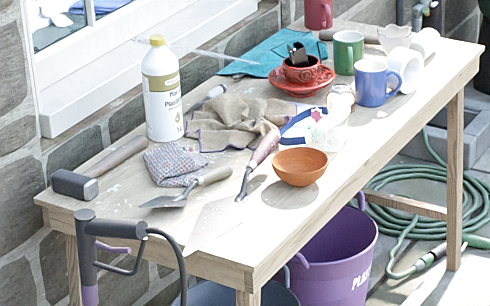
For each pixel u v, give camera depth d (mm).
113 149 2513
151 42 2441
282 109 2628
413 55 2662
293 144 2441
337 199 2349
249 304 2172
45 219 2360
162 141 2525
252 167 2299
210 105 2603
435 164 3890
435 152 3875
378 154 2489
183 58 2857
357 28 3089
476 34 4712
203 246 2136
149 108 2497
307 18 3084
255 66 2836
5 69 2249
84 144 2532
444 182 3774
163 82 2455
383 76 2604
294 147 2363
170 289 3004
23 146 2357
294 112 2620
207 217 2227
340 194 2357
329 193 2291
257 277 2109
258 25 3094
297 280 2954
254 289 2110
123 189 2348
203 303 2869
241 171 2392
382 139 2491
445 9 4327
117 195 2327
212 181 2334
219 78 2831
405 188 3752
